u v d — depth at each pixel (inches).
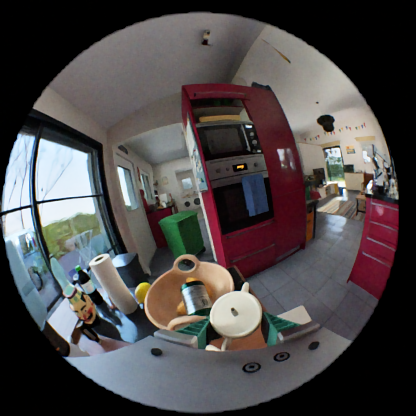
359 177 69.62
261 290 40.74
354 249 26.34
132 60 15.38
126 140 56.13
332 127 57.20
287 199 44.90
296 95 61.90
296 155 42.56
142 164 125.64
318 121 69.77
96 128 39.72
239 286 14.96
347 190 106.19
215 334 8.55
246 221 43.56
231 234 43.53
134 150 99.09
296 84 44.27
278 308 28.99
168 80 39.08
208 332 2.96
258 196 40.32
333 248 39.19
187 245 72.33
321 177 110.38
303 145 108.42
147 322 10.77
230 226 42.99
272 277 45.26
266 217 44.56
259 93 35.56
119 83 24.85
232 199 60.53
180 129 88.45
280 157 41.61
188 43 15.11
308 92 47.82
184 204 290.81
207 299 10.01
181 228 69.78
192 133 39.25
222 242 43.56
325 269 32.03
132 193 101.24
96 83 15.87
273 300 33.43
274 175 42.39
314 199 51.03
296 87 48.74
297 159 42.92
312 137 157.78
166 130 83.53
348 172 93.64
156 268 77.92
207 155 38.16
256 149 39.86
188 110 35.53
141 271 45.05
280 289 36.89
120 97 34.13
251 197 39.37
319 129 128.99
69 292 7.73
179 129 88.00
